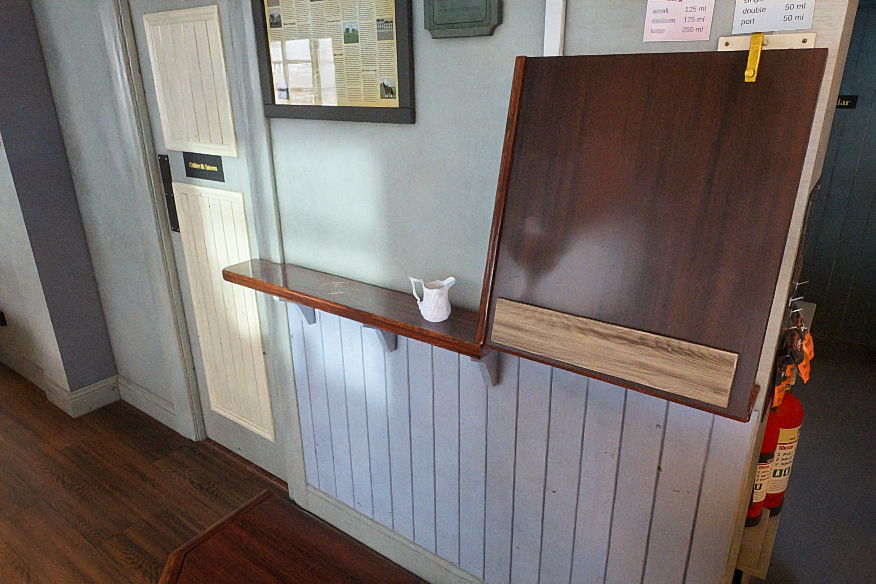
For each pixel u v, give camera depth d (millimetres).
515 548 1700
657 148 1047
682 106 1019
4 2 2424
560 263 1165
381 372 1825
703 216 1008
